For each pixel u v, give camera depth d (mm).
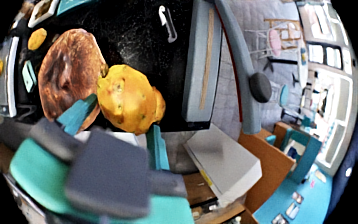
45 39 150
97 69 163
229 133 1706
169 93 345
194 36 266
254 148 1468
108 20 225
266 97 131
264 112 1907
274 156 1105
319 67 1740
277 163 1033
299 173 1465
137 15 246
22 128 585
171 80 335
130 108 108
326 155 1315
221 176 837
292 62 1088
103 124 309
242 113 168
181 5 269
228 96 1486
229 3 1078
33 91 178
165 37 292
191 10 282
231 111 1582
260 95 131
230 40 182
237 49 169
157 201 51
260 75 133
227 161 911
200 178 1503
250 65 164
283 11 1417
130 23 249
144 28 266
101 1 191
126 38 261
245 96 161
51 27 145
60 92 158
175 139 1429
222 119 1568
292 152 1406
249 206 1244
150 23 266
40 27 114
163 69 319
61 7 121
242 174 729
